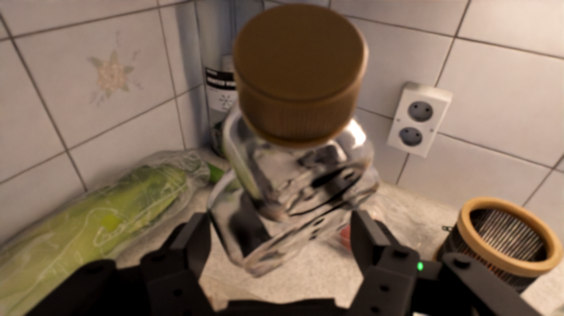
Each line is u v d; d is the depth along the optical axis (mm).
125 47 455
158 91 537
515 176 505
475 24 427
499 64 437
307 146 72
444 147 541
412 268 98
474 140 509
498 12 408
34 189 415
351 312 72
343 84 59
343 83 59
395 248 107
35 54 361
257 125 71
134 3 443
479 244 383
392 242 124
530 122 454
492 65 442
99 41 419
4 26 329
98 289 91
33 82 371
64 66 392
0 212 388
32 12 344
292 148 73
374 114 578
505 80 443
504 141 486
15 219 407
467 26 433
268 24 67
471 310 99
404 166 605
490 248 377
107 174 507
